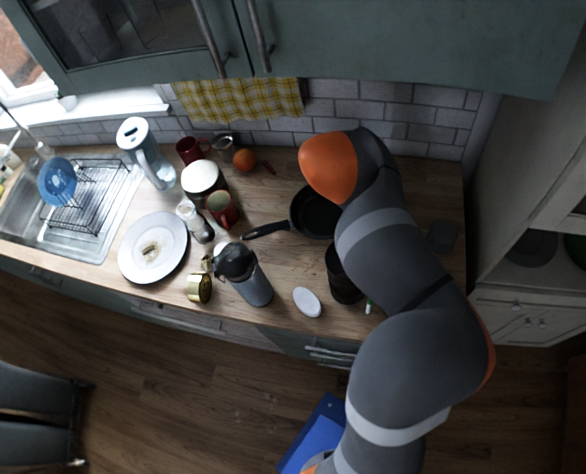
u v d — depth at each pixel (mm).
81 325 1968
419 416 338
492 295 957
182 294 969
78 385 1588
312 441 882
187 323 1119
